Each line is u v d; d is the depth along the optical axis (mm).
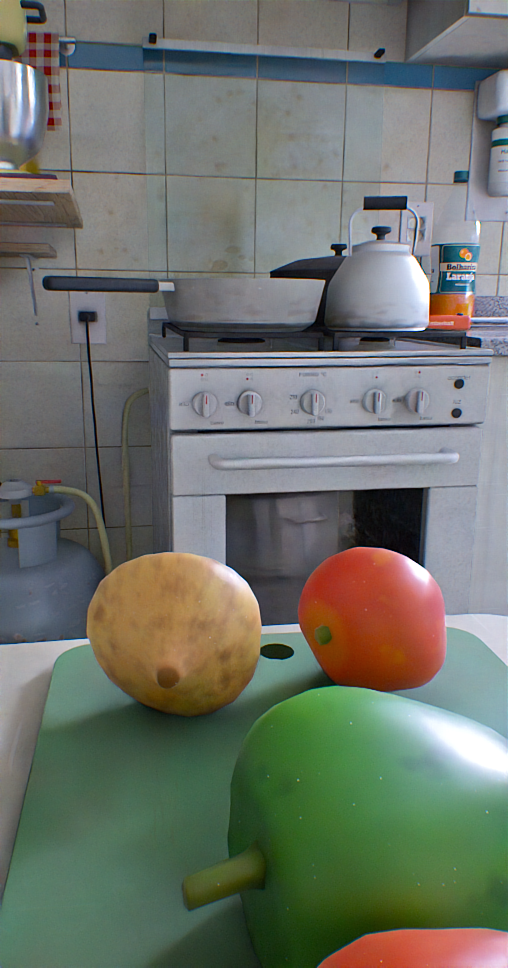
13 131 1177
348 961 139
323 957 172
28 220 1432
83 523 1770
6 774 292
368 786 187
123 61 1557
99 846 242
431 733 205
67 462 1730
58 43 1484
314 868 172
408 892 169
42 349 1662
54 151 1575
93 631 306
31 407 1688
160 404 1300
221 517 1171
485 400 1200
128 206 1624
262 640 385
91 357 1684
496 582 1404
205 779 275
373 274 1214
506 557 1395
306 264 1425
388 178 1703
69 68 1544
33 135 1210
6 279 1617
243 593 307
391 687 310
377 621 302
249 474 1163
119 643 294
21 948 203
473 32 1457
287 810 185
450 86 1679
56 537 1585
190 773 279
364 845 173
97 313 1656
